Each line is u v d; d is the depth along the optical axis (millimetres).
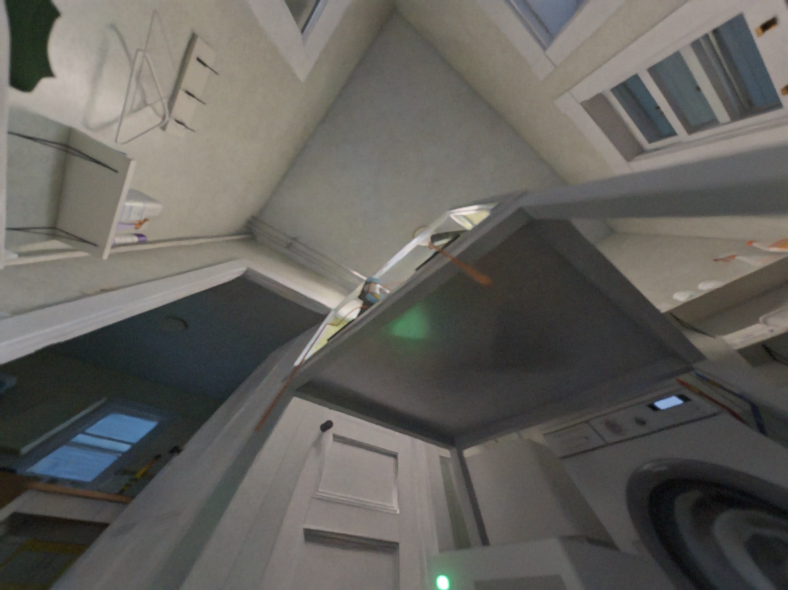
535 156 1859
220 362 3385
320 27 997
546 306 609
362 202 2078
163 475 1131
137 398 3386
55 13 393
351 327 661
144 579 574
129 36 673
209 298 2716
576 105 1248
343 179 1972
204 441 1234
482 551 354
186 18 737
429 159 1880
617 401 844
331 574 722
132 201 927
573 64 1086
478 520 763
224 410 1530
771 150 154
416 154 1861
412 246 1155
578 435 851
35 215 831
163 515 800
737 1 657
